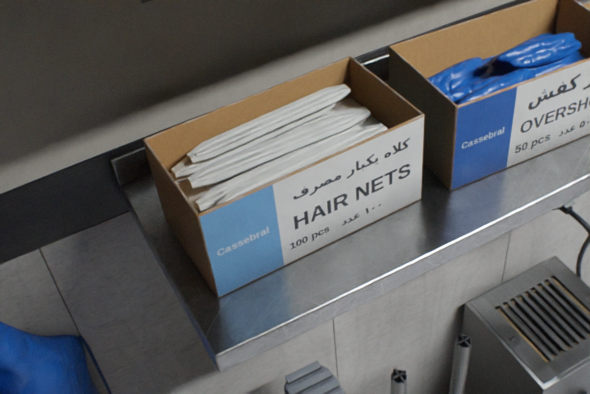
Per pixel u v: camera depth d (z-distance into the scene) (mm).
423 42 879
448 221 818
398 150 776
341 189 766
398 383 1235
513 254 1491
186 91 885
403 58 841
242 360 742
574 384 1389
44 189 869
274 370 1330
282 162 781
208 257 726
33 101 796
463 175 844
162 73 854
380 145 757
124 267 1007
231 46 876
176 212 774
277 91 828
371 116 854
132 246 991
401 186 814
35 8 734
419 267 793
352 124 800
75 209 909
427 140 858
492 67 918
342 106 872
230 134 799
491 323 1438
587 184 861
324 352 1372
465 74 898
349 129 809
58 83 797
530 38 952
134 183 912
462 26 889
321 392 1189
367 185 784
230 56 884
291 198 736
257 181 740
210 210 691
